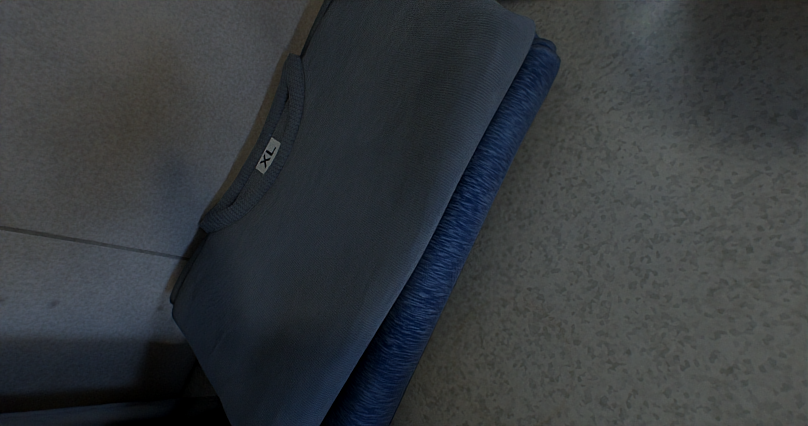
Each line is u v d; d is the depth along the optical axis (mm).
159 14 249
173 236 303
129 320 302
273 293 234
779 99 176
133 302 299
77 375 290
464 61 189
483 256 233
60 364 280
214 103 290
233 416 215
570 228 211
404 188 201
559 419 190
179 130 280
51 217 248
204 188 306
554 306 205
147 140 269
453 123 187
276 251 245
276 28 301
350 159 232
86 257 268
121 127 256
